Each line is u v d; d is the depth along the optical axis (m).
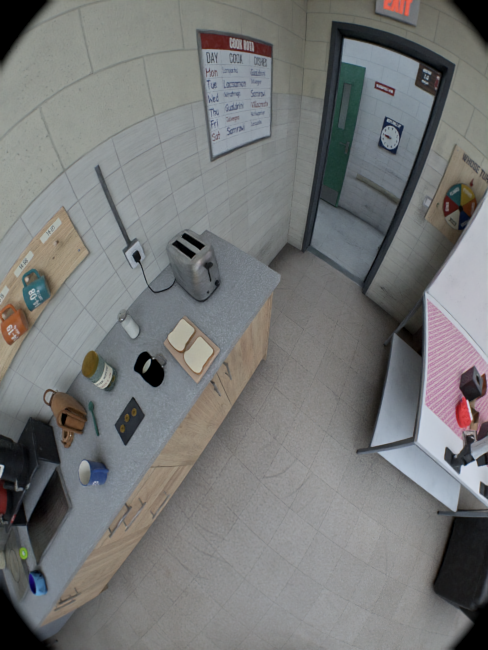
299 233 2.249
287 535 1.021
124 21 0.195
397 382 1.283
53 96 0.177
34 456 0.338
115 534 0.539
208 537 1.023
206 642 0.569
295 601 0.753
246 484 1.220
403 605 0.498
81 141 0.342
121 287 0.774
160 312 0.828
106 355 0.725
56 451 0.476
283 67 0.855
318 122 1.261
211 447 1.354
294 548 0.968
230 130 0.867
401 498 0.999
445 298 0.959
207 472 1.261
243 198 1.296
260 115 0.971
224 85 0.664
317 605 0.711
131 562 0.838
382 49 0.970
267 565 0.917
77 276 0.544
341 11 0.483
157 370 0.624
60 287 0.485
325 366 1.640
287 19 0.592
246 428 1.423
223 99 0.712
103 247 0.610
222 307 0.827
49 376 0.521
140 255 0.760
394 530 0.883
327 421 1.410
